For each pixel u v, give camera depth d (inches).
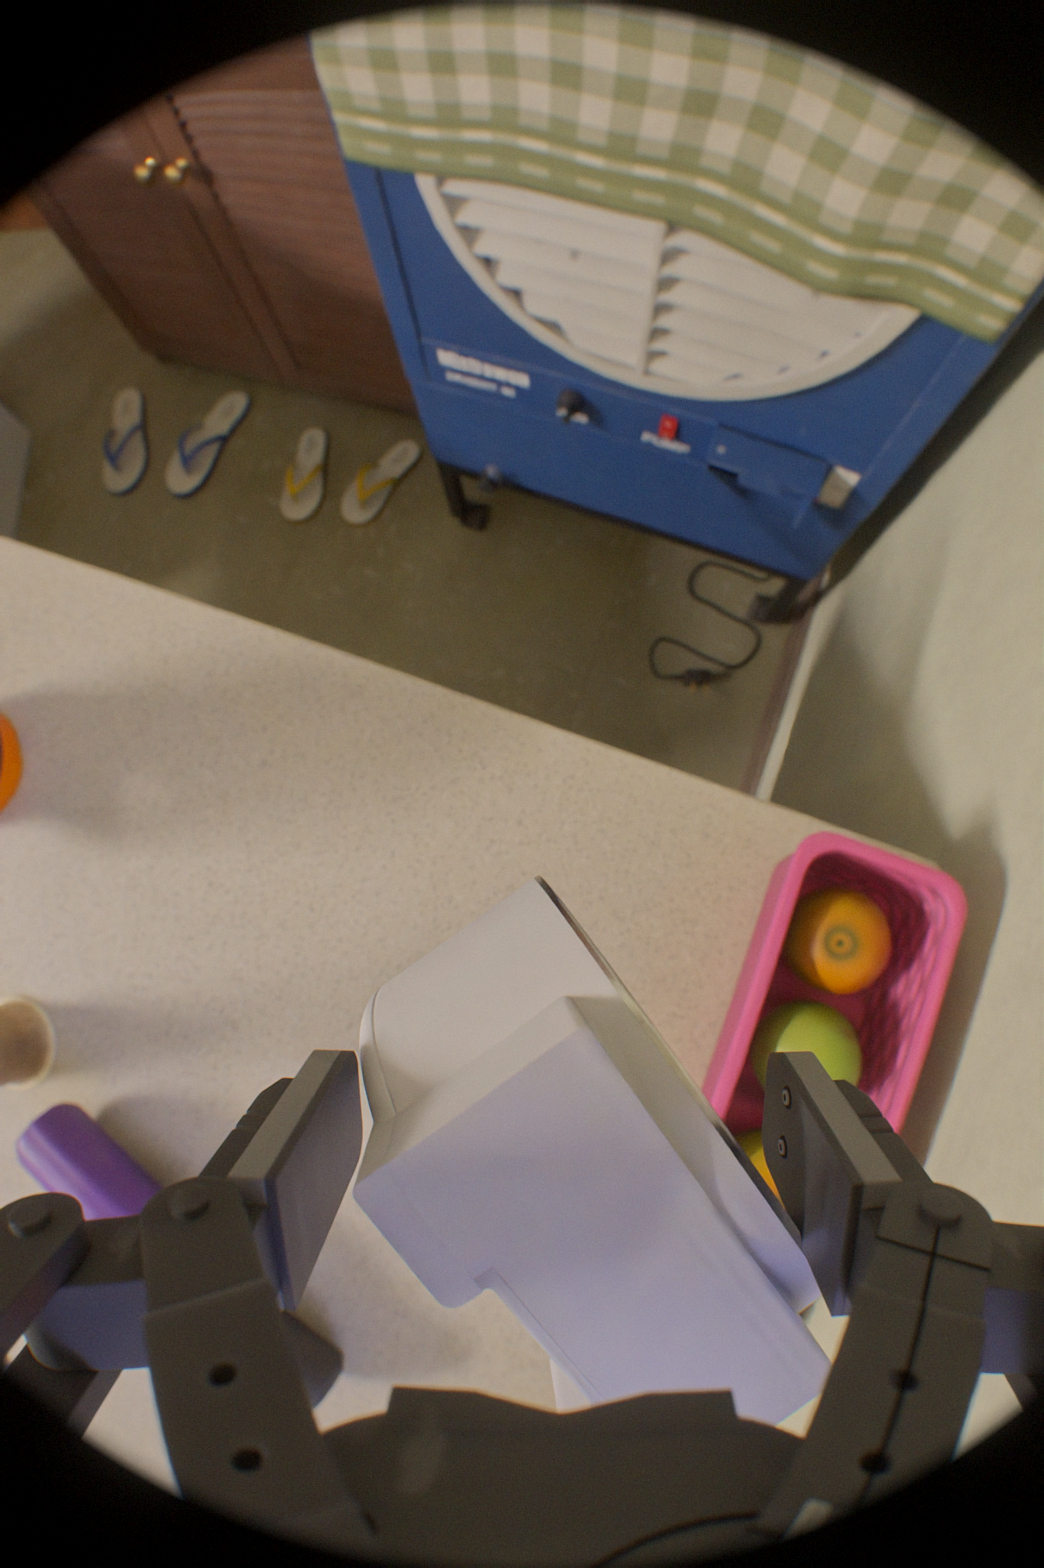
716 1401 2.11
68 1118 15.34
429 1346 15.68
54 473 52.93
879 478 28.81
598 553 49.82
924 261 18.25
